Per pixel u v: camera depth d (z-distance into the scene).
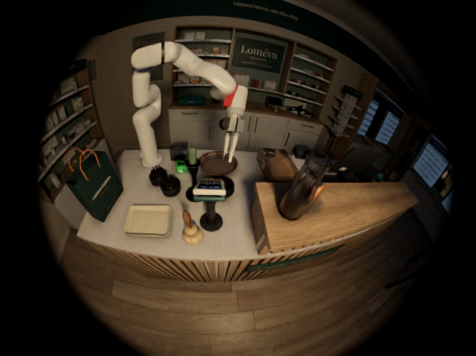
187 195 0.619
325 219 0.434
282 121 1.906
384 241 1.501
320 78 1.632
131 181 0.615
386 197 0.581
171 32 1.155
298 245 0.372
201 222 0.538
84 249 0.828
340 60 1.595
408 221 1.855
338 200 0.510
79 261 0.704
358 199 0.532
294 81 1.701
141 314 0.649
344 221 0.434
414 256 1.200
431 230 1.374
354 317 0.755
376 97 1.972
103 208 0.420
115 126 1.871
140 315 0.638
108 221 0.429
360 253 1.372
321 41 1.402
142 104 0.508
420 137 1.982
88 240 0.337
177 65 0.419
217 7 1.017
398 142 2.490
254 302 0.963
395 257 1.261
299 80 1.784
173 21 1.044
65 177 0.786
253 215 0.563
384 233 1.619
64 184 0.729
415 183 2.053
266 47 1.475
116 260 0.540
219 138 1.975
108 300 0.601
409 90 1.758
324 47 1.469
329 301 0.951
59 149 0.693
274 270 0.804
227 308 0.894
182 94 1.820
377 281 1.036
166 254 0.417
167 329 0.626
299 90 1.980
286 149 2.240
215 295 0.970
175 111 1.607
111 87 1.410
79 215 0.925
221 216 0.581
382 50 1.183
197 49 1.361
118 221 0.447
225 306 0.906
